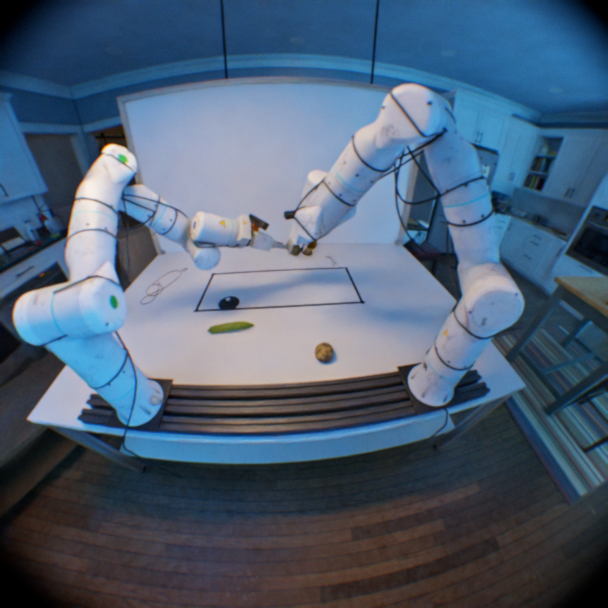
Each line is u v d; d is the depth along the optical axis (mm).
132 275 2038
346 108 1059
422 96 248
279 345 824
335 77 2267
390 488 954
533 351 1672
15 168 1269
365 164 395
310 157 1229
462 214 371
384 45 1657
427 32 1306
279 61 2079
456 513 804
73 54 1203
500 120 2073
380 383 648
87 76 1644
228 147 1134
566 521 651
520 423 1145
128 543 652
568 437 995
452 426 1014
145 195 545
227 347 805
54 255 1639
